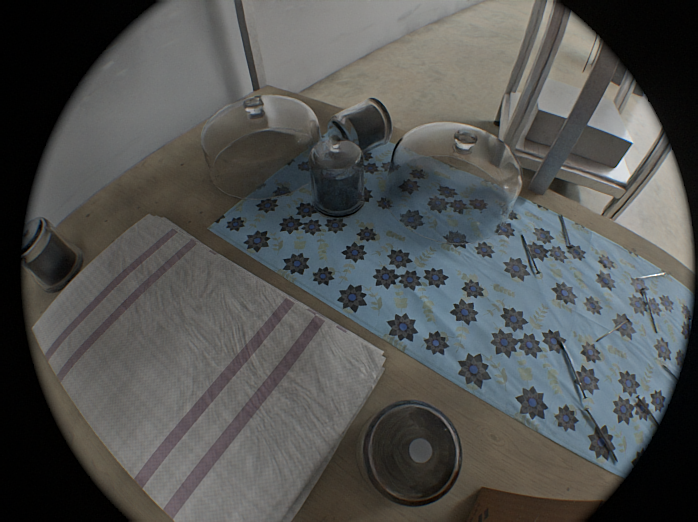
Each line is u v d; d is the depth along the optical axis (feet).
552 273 1.864
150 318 1.533
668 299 1.762
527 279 1.835
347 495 1.208
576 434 1.331
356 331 1.630
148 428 1.212
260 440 1.223
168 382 1.343
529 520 0.771
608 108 2.687
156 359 1.405
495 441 1.331
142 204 2.155
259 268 1.847
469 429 1.363
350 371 1.416
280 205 2.149
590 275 1.861
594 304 1.740
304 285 1.783
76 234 1.989
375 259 1.898
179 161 2.444
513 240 2.009
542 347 1.588
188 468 1.136
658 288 1.812
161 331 1.493
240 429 1.245
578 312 1.709
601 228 2.107
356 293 1.759
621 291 1.795
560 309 1.720
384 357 1.468
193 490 1.089
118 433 1.186
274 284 1.786
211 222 2.053
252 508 1.073
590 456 1.267
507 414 1.396
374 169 2.391
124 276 1.684
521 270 1.872
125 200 2.182
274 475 1.150
